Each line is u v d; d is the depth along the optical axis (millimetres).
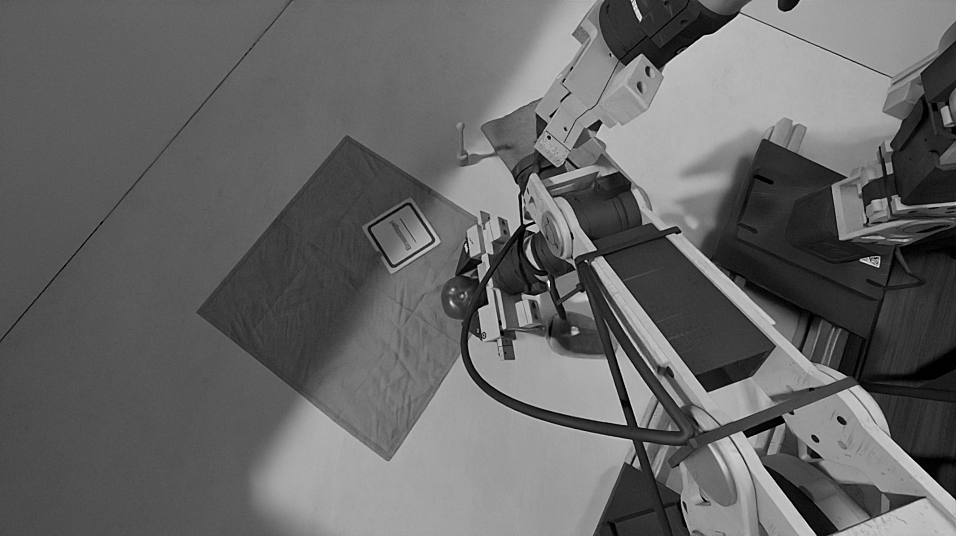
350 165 617
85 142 521
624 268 255
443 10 695
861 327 513
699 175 617
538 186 322
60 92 471
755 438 521
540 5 699
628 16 212
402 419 524
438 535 491
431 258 580
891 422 1378
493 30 685
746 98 653
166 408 527
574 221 289
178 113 615
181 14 548
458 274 540
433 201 602
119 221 593
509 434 521
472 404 530
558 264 391
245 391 533
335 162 619
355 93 652
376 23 688
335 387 534
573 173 353
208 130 633
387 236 586
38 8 419
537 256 412
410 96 651
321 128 635
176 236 588
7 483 503
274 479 506
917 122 321
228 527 492
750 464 163
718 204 605
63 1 434
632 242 264
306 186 608
